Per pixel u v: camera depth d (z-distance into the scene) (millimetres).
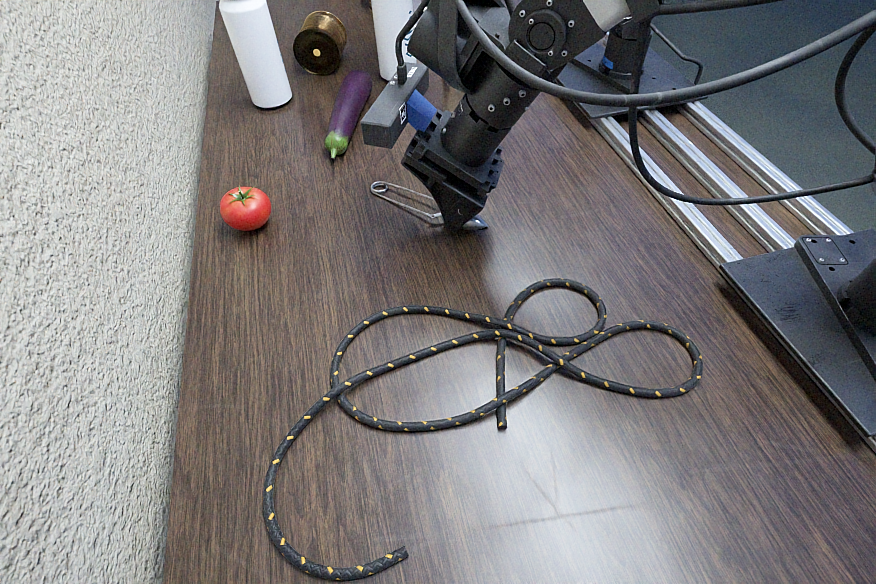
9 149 383
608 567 354
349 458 411
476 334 477
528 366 464
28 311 366
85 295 443
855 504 378
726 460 402
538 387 449
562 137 709
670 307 505
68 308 415
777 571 350
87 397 415
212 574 357
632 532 369
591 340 472
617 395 442
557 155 681
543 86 292
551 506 382
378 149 700
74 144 478
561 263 549
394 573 355
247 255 568
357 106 716
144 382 515
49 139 439
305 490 395
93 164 506
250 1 660
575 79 765
